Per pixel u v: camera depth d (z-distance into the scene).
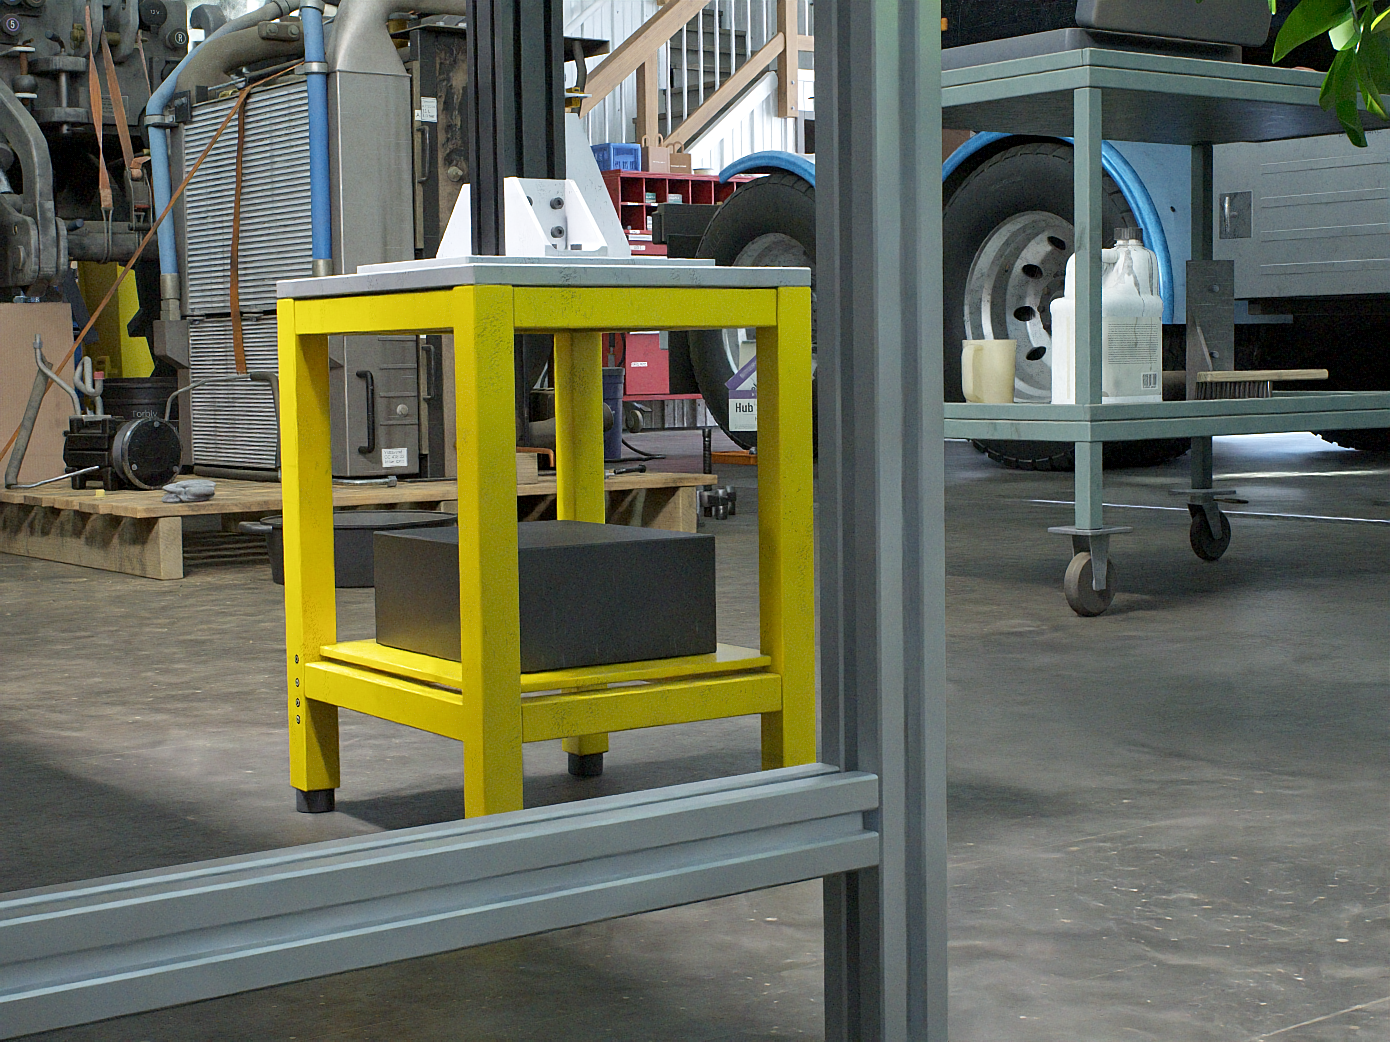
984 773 2.108
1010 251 7.628
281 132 4.850
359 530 3.899
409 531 1.949
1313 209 6.477
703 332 8.831
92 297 10.415
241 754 2.271
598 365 2.108
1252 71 3.446
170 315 5.268
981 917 1.571
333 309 1.865
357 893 0.798
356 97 4.653
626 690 1.762
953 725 2.383
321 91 4.624
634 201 11.773
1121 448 7.340
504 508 1.680
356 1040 1.307
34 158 5.325
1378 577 3.848
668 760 2.201
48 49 5.759
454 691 1.771
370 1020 1.347
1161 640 3.056
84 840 1.870
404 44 4.935
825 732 0.976
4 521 4.766
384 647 1.944
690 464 8.279
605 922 1.572
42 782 2.134
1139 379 3.423
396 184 4.720
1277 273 6.589
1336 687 2.609
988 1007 1.354
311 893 0.787
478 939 0.830
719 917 1.582
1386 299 7.122
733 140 12.953
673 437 11.105
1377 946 1.479
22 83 5.590
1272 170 6.584
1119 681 2.682
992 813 1.925
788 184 8.374
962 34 7.643
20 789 2.100
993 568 4.111
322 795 1.969
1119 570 4.039
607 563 1.804
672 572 1.840
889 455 0.944
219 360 5.172
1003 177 7.453
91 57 5.666
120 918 0.744
